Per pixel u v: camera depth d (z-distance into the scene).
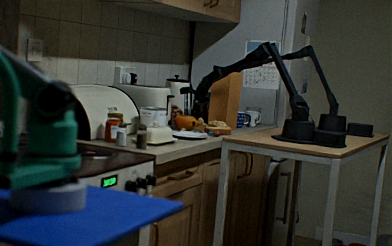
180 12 2.903
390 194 4.101
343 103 4.199
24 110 2.272
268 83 3.337
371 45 4.093
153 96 2.543
